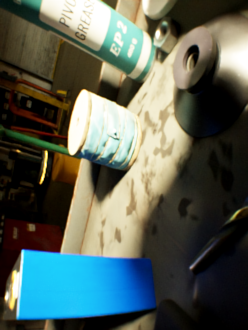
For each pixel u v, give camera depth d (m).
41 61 6.769
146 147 0.266
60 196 3.477
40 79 6.932
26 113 4.851
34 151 4.639
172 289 0.189
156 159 0.244
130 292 0.193
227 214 0.154
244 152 0.150
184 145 0.208
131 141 0.269
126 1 0.344
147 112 0.277
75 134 0.265
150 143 0.259
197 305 0.162
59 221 3.274
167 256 0.202
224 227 0.148
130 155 0.274
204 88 0.173
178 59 0.192
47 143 1.122
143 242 0.239
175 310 0.152
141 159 0.271
